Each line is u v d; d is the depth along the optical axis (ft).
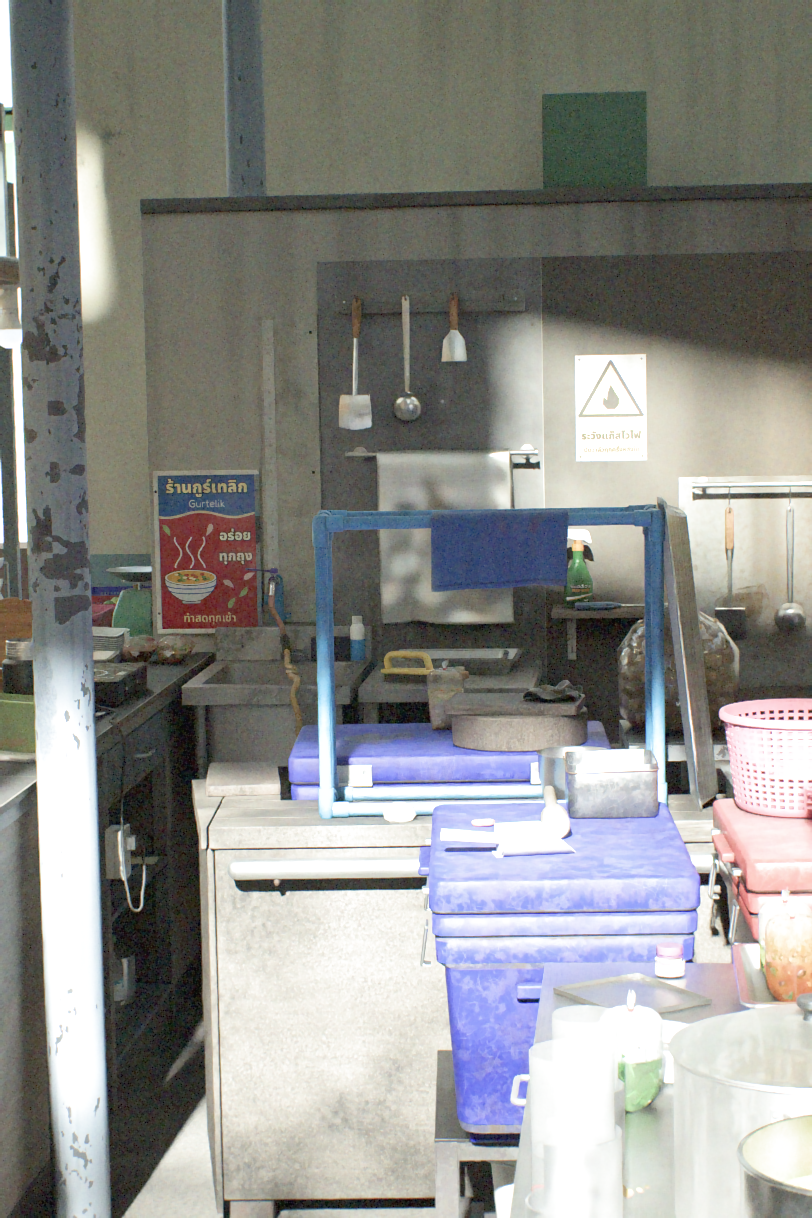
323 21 27.463
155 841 21.290
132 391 28.093
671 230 22.574
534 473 22.906
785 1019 8.971
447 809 15.579
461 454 22.667
